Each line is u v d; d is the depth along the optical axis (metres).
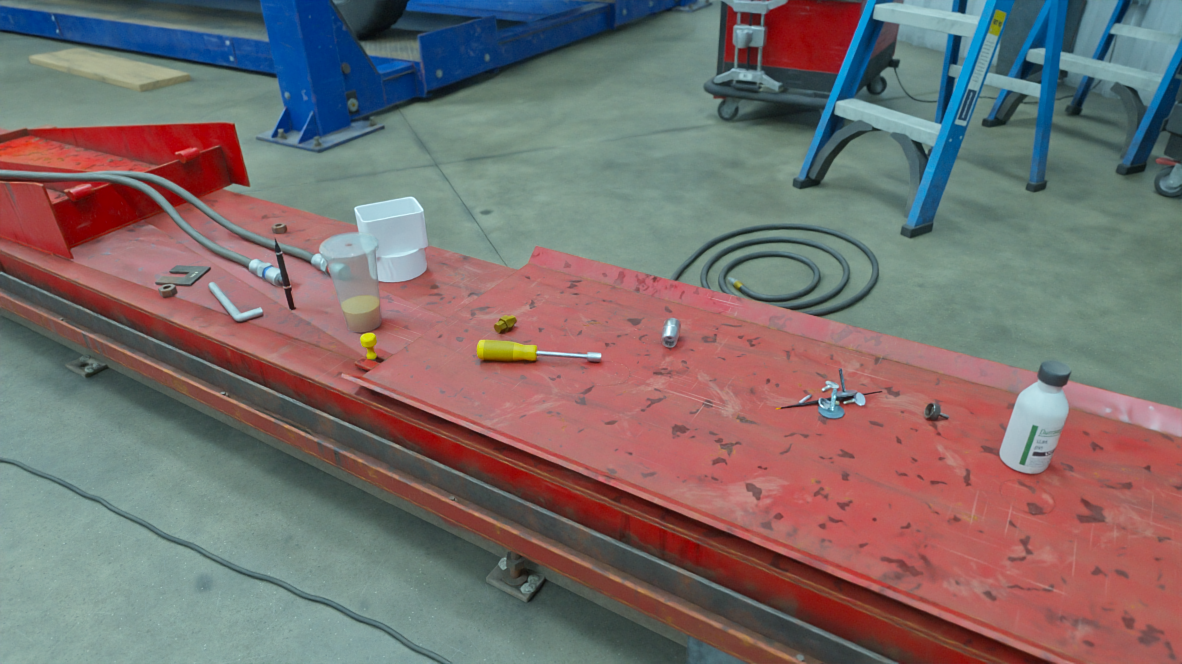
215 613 1.187
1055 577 0.873
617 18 4.817
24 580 1.249
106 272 1.601
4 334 1.906
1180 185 2.456
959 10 2.549
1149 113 2.598
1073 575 0.875
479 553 1.279
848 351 1.272
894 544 0.919
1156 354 1.734
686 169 2.797
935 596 0.854
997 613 0.834
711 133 3.145
